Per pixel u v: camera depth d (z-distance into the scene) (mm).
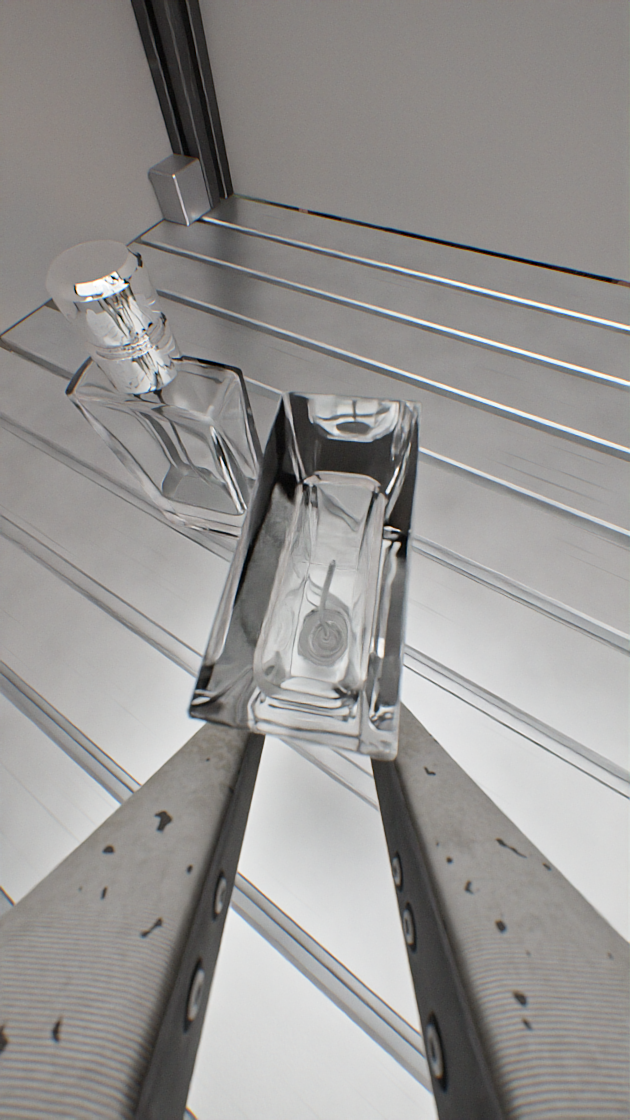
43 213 278
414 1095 109
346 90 264
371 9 229
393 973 121
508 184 258
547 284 271
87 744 168
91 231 310
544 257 279
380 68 247
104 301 86
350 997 124
